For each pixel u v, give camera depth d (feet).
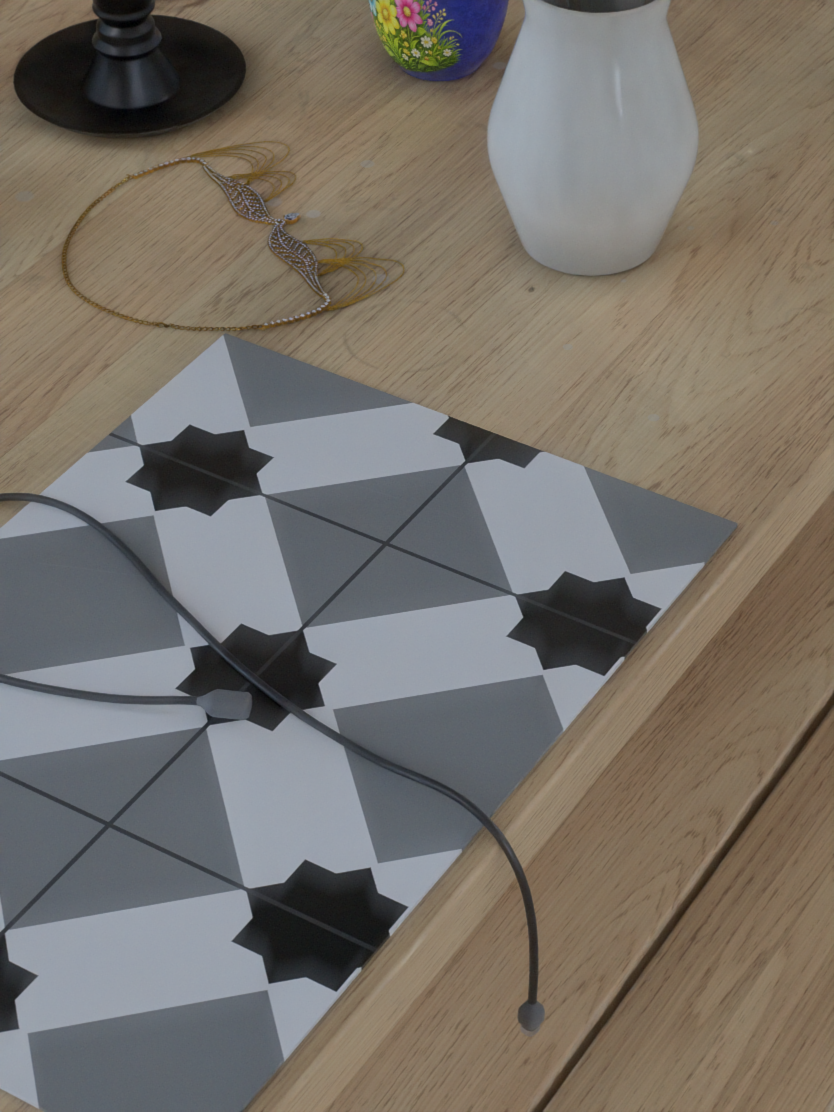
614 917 5.847
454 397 5.542
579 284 5.832
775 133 6.268
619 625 5.004
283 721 4.829
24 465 5.398
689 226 5.990
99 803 4.685
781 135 6.261
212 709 4.808
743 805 6.091
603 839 6.019
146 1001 4.354
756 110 6.343
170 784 4.717
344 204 6.076
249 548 5.183
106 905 4.509
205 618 5.037
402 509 5.263
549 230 5.746
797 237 5.951
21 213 6.069
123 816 4.661
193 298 5.815
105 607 5.064
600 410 5.502
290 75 6.493
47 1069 4.255
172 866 4.573
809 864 5.954
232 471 5.359
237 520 5.246
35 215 6.062
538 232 5.776
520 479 5.326
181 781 4.722
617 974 5.728
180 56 6.555
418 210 6.054
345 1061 4.355
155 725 4.827
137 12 6.286
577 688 4.881
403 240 5.966
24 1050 4.284
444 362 5.631
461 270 5.878
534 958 4.706
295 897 4.516
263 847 4.602
